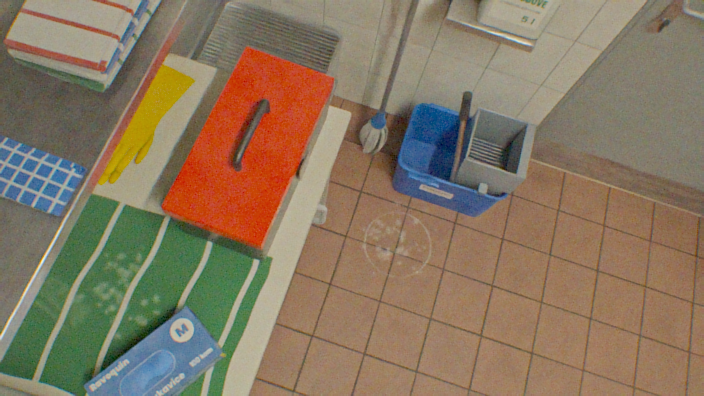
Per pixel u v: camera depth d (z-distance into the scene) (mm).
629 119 1921
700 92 1696
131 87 862
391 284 2118
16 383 1062
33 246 759
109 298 1136
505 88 1983
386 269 2137
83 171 797
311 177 1277
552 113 2021
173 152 1268
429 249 2183
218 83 1345
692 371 2099
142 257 1173
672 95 1747
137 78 869
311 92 1172
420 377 2000
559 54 1742
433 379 2002
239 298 1160
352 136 2335
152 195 1226
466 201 2110
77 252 1164
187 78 1325
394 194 2256
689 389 2073
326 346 2011
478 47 1832
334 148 1310
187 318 1069
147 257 1174
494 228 2241
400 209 2234
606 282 2199
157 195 1227
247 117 1136
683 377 2088
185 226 1129
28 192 768
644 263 2245
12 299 731
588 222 2290
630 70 1707
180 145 1276
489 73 1935
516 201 2294
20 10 896
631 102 1838
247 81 1168
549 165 2367
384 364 2006
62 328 1106
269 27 2053
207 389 1089
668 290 2211
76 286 1139
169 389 1021
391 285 2116
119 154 1236
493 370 2034
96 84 846
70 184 781
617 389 2048
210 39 1896
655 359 2104
